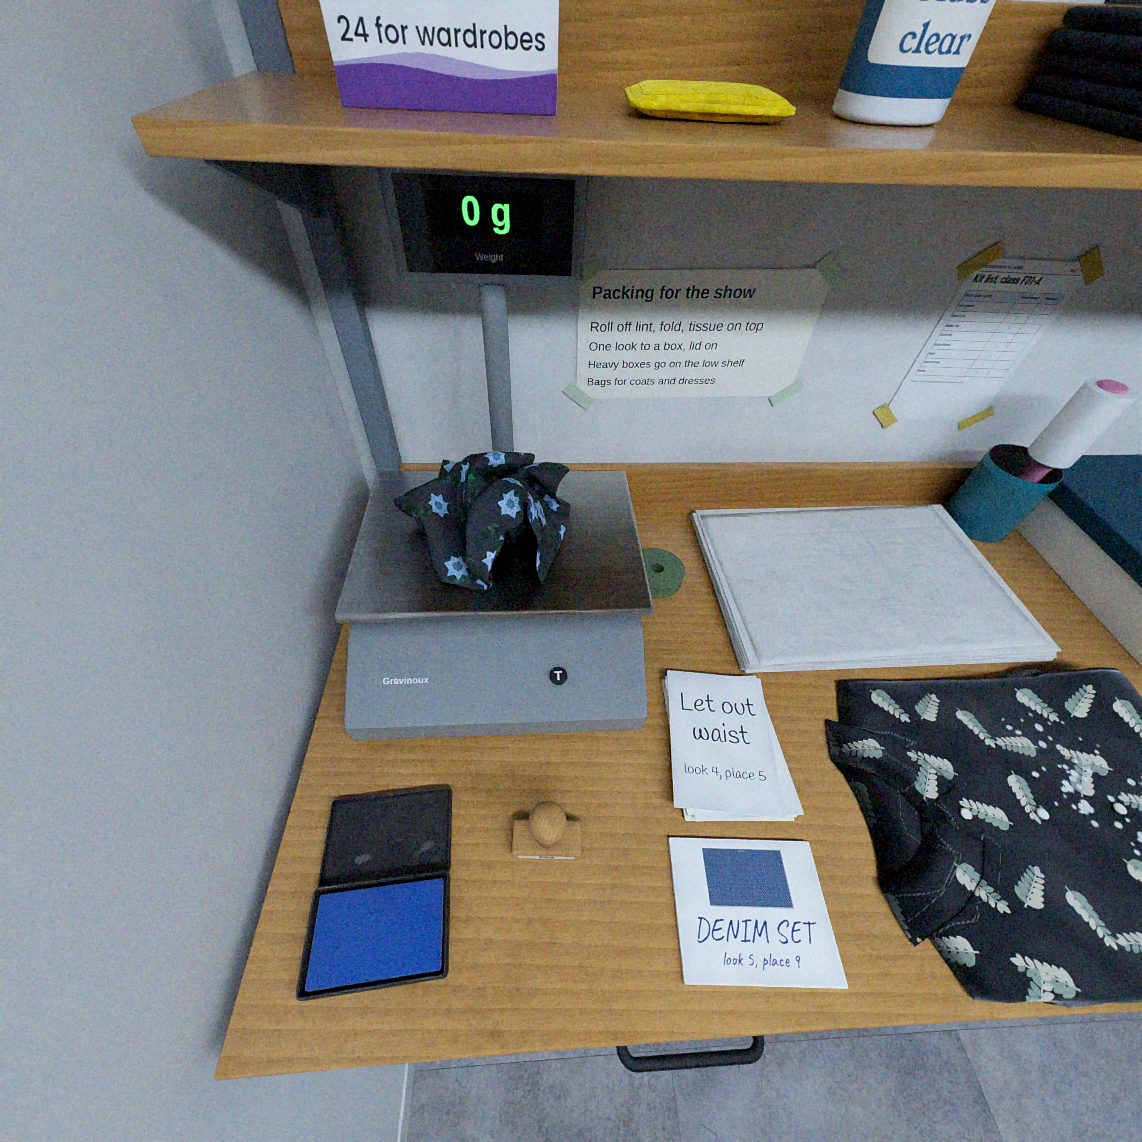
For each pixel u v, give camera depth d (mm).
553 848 459
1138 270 628
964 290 630
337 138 305
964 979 422
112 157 320
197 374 395
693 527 763
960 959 431
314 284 586
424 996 403
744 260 592
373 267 576
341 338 587
